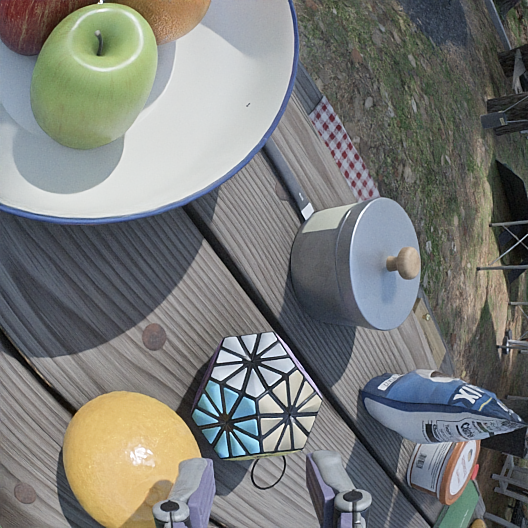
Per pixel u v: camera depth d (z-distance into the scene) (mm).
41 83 148
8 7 133
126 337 227
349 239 249
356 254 249
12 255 188
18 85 183
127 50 161
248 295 297
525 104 2260
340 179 338
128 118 184
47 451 189
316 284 277
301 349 306
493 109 2562
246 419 198
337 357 328
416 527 433
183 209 271
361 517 89
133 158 217
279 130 301
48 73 143
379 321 261
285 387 205
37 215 134
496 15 3496
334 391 326
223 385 204
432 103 1933
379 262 263
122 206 187
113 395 183
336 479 111
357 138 1492
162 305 241
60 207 174
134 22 163
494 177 2495
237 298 273
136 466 148
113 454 148
